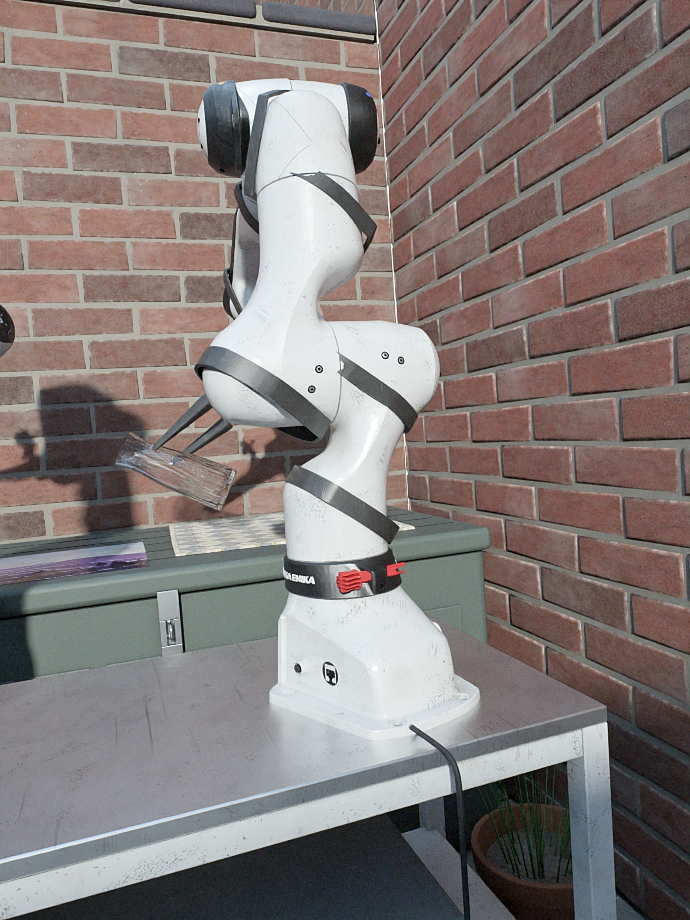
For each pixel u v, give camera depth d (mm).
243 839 500
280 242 670
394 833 783
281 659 691
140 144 1542
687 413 888
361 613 642
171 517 1580
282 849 768
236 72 1608
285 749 572
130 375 1542
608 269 1005
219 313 1607
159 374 1563
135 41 1532
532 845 1020
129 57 1527
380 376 673
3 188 1449
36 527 1486
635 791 1044
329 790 521
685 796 946
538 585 1245
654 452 951
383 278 1744
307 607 671
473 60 1307
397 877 706
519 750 583
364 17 1690
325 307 1692
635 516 994
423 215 1560
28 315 1473
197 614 1050
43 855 451
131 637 1018
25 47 1457
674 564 931
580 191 1050
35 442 1483
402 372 681
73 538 1442
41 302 1480
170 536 1370
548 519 1202
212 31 1586
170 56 1557
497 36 1226
